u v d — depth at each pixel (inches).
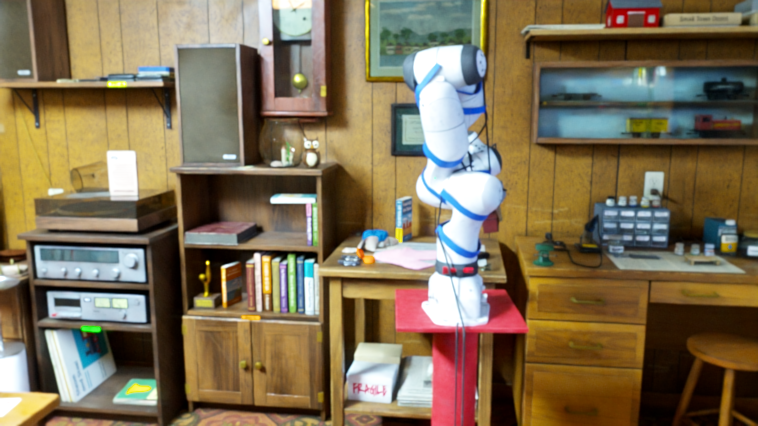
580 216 102.94
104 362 112.22
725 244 90.06
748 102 92.49
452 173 66.24
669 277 81.62
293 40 103.96
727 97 95.17
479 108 69.17
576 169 101.73
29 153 114.72
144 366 118.53
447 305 64.51
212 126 98.07
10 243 118.49
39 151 114.37
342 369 88.37
